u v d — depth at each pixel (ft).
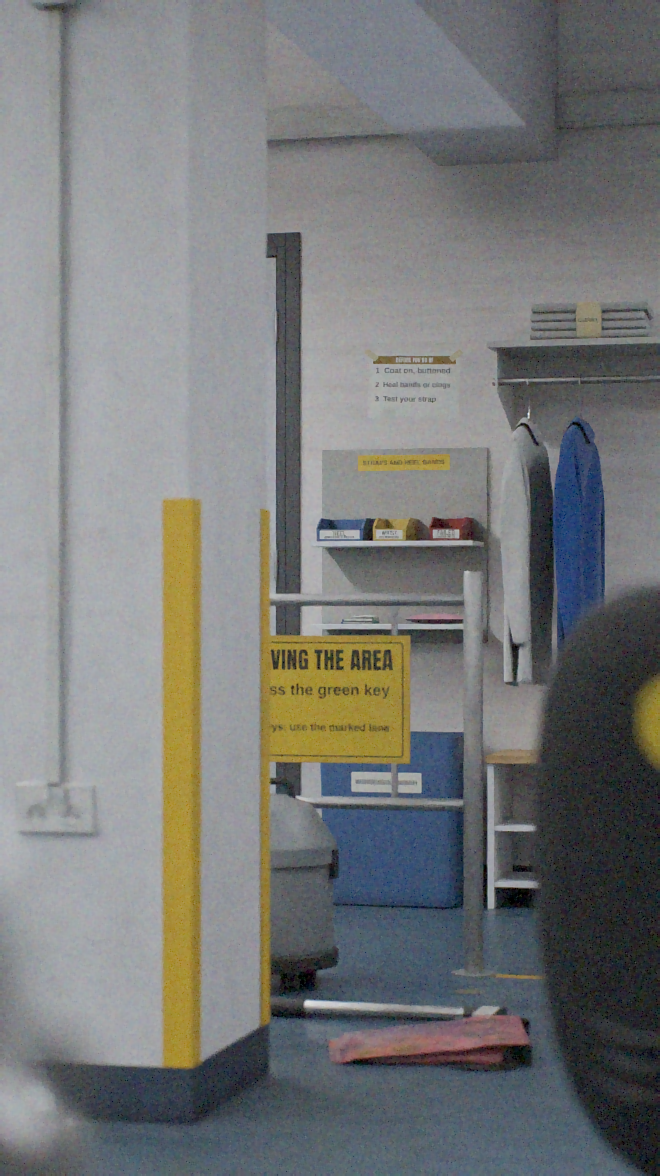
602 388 25.759
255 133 15.824
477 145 25.046
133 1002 14.522
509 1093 15.372
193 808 14.459
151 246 14.541
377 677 20.575
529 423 24.685
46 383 14.691
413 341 26.252
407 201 26.282
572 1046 7.012
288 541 26.522
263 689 15.912
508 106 23.108
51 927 14.650
